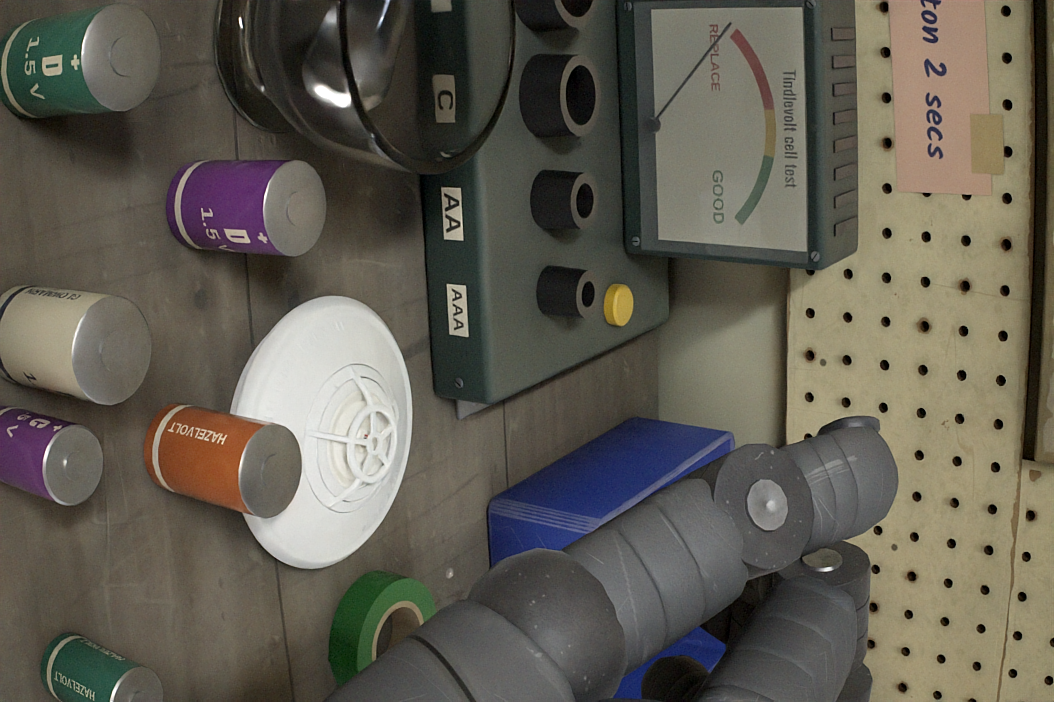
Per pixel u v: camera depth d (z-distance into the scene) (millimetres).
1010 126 650
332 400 525
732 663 163
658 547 158
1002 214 666
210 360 506
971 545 723
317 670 582
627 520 160
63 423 395
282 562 555
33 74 384
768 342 792
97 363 386
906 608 758
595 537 159
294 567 562
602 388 778
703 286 810
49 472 387
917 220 697
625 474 708
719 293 804
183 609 506
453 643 144
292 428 515
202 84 483
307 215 459
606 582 154
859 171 711
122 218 458
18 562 432
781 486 168
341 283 568
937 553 737
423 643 145
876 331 729
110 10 372
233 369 517
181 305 489
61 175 431
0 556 425
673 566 158
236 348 518
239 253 513
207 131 489
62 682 435
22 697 437
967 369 700
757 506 165
